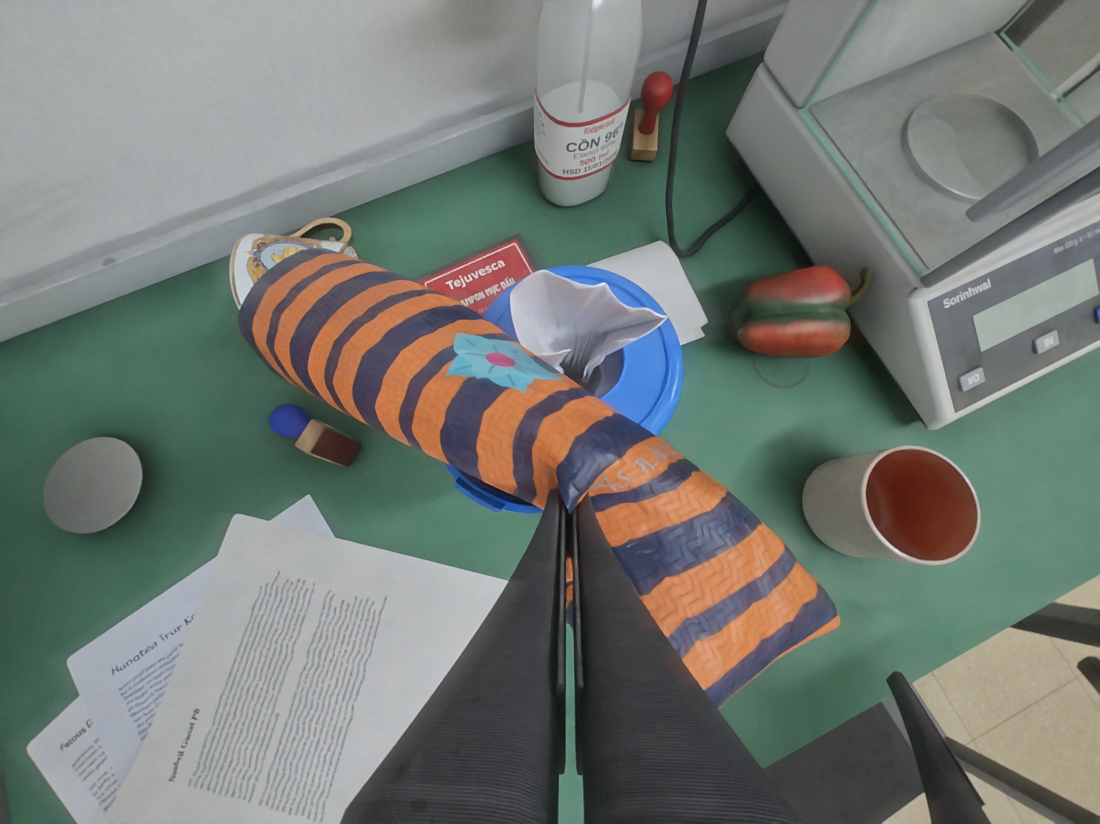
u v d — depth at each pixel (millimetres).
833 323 356
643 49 473
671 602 117
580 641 73
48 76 292
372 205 456
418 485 389
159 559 374
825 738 806
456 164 461
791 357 387
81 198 367
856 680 354
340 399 162
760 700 350
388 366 146
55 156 333
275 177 424
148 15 287
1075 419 405
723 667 117
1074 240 362
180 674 352
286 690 349
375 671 353
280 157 408
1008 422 404
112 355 417
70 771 337
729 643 119
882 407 407
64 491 371
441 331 156
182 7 290
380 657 355
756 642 123
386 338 154
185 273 437
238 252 354
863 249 366
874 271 365
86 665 353
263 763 338
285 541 376
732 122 438
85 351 418
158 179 380
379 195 455
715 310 430
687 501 125
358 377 150
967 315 354
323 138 410
